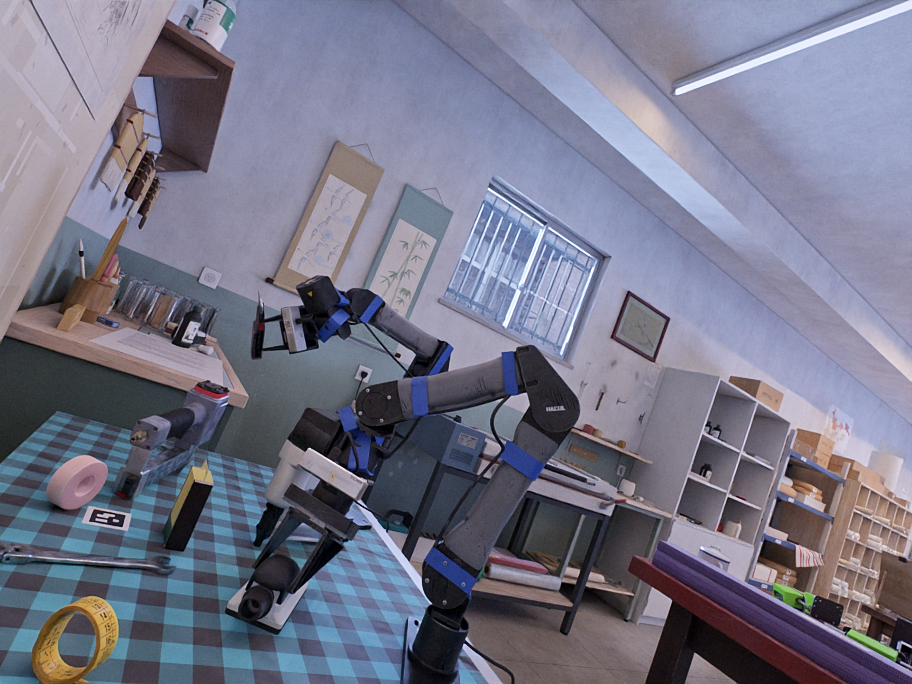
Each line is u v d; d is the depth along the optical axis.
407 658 0.623
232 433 2.570
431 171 2.977
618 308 3.830
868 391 5.965
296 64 2.562
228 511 0.865
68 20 0.613
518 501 0.641
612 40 2.440
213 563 0.680
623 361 3.908
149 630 0.506
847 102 2.256
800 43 2.002
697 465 4.231
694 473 3.824
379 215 2.847
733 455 4.024
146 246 2.318
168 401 1.189
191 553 0.683
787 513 5.138
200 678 0.471
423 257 2.983
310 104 2.612
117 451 0.930
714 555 1.552
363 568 0.857
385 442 0.741
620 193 3.733
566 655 2.590
